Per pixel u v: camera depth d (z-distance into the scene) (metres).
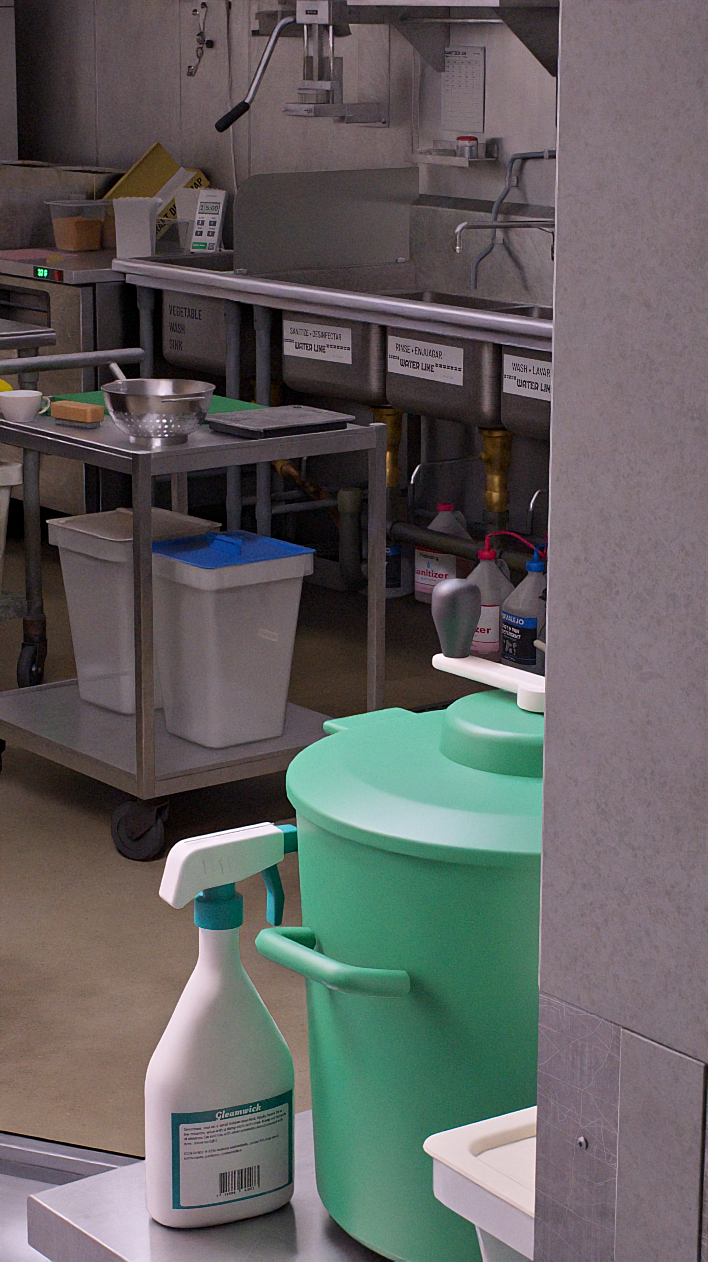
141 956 4.911
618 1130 1.122
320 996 1.758
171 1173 1.808
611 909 1.106
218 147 8.734
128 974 4.820
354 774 1.738
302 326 7.432
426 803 1.677
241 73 8.578
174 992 4.735
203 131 8.788
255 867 1.796
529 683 1.768
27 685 6.682
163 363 8.197
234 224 7.544
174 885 1.773
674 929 1.077
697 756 1.053
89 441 5.308
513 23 7.262
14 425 5.527
